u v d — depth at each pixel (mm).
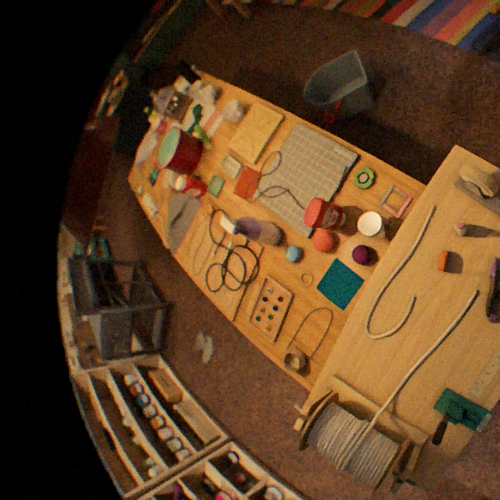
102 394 798
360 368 881
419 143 1758
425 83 1766
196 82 941
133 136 1368
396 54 1770
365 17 1778
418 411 879
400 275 886
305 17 1782
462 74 1767
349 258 1007
